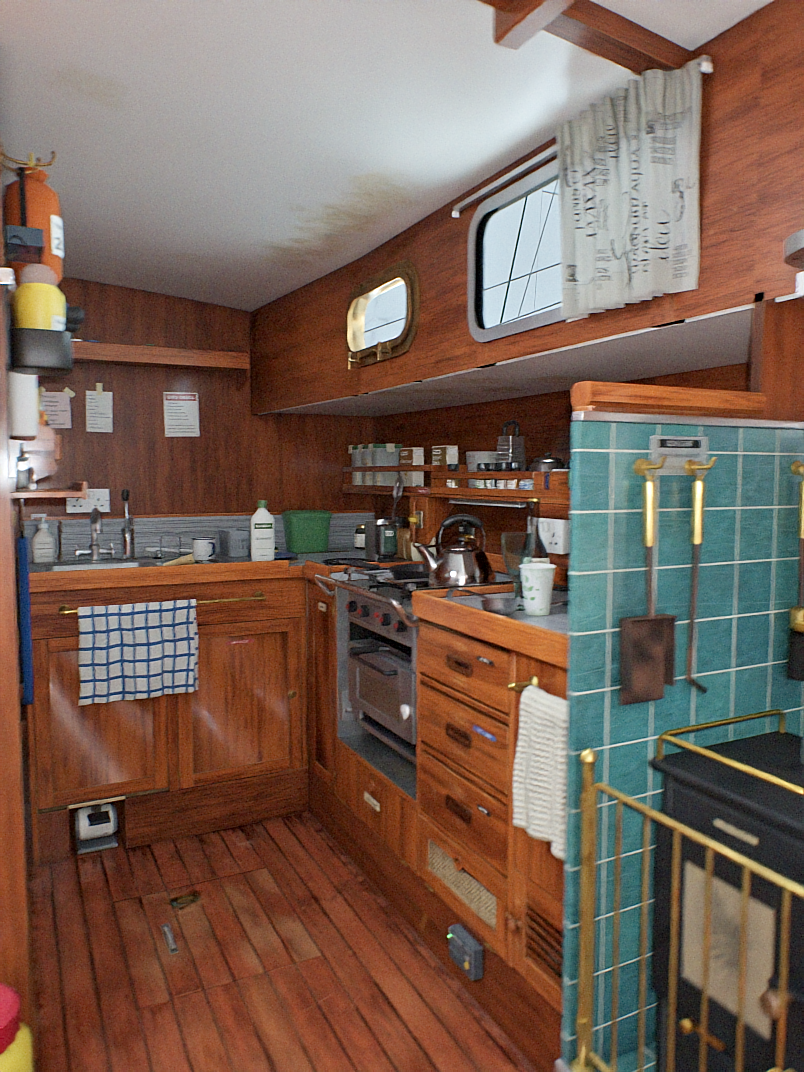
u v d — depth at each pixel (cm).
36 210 162.0
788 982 78.4
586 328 142.6
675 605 103.1
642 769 102.4
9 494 136.9
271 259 243.0
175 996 182.3
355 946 201.6
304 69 134.2
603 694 98.5
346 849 250.5
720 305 115.6
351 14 118.0
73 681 244.2
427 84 135.6
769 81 107.0
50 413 283.5
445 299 188.0
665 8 110.1
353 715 254.9
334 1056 163.4
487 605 170.1
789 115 104.5
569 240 138.8
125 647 244.2
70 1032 170.4
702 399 103.9
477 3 113.0
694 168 117.2
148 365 294.0
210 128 158.6
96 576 242.6
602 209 130.6
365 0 114.4
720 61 114.1
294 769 279.1
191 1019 174.5
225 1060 162.3
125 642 244.0
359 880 234.7
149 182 189.2
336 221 205.2
